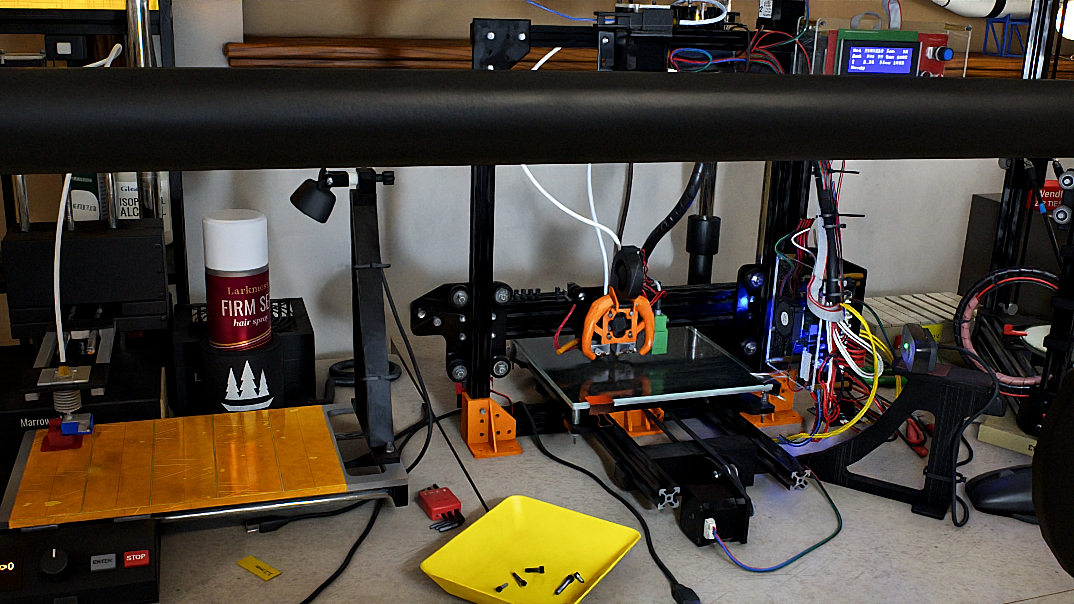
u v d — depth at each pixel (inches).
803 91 6.28
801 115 6.25
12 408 38.44
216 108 5.24
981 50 78.19
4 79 5.00
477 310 41.24
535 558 34.43
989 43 78.24
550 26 38.88
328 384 47.50
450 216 62.43
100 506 32.75
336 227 60.41
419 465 40.88
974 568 34.86
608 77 5.97
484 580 33.04
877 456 43.19
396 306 62.98
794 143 6.32
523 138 5.78
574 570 33.81
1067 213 41.65
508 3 65.75
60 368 34.14
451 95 5.61
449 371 41.86
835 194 42.11
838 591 33.27
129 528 31.73
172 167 5.38
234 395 41.39
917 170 72.31
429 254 62.70
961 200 74.29
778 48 42.13
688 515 35.98
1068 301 41.96
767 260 45.58
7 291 40.94
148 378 41.83
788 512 38.26
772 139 6.26
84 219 52.30
